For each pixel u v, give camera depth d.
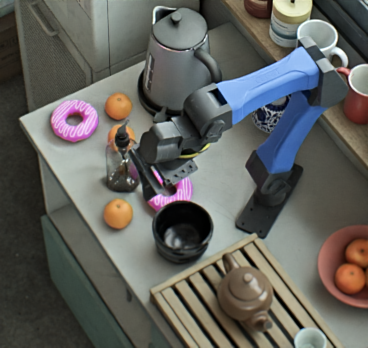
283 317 2.042
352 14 2.154
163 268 2.150
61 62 2.851
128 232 2.201
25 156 3.322
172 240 2.179
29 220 3.170
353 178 2.320
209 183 2.293
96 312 2.586
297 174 2.307
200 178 2.300
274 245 2.200
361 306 2.053
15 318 2.951
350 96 2.075
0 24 3.358
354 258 2.128
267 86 1.919
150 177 2.000
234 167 2.324
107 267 2.588
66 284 2.774
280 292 2.078
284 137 2.091
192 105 1.900
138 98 2.433
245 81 1.923
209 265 2.112
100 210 2.232
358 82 2.130
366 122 2.110
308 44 1.971
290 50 2.235
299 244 2.205
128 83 2.459
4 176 3.268
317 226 2.236
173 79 2.311
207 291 2.072
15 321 2.944
